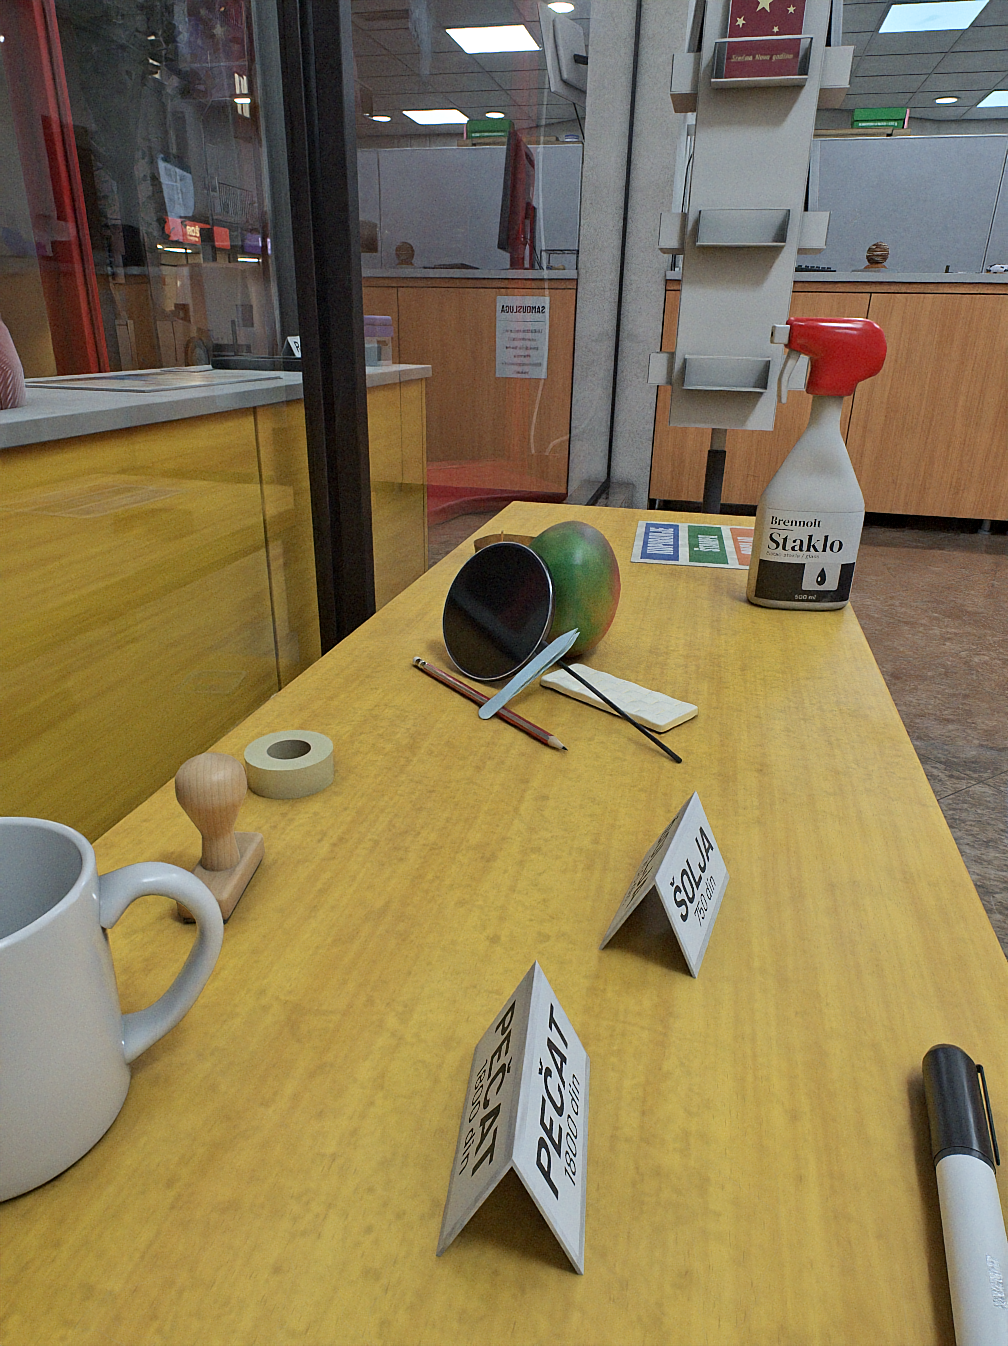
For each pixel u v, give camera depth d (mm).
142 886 281
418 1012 343
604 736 576
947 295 2976
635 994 355
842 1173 282
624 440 3421
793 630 785
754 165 1352
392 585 1531
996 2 5365
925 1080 305
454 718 598
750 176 1359
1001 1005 353
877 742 576
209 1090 307
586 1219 265
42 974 248
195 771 379
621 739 573
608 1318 239
